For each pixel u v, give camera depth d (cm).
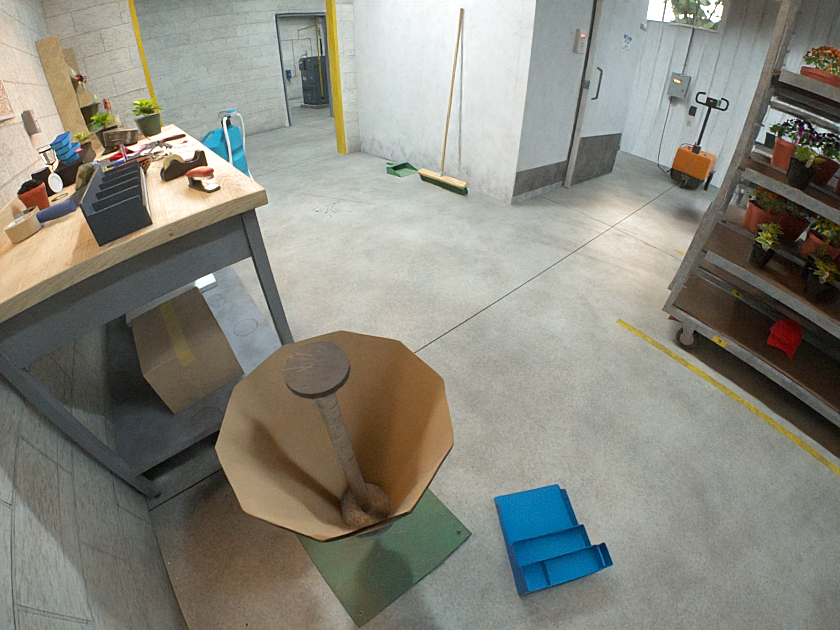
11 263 54.3
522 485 107.9
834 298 102.6
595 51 232.0
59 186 98.4
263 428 60.8
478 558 90.3
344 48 324.7
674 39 349.1
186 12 367.4
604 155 342.4
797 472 96.9
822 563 68.0
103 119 156.4
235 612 74.3
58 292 52.9
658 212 296.5
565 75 236.0
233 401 54.3
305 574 85.3
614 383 140.0
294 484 65.1
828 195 97.4
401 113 329.1
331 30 306.8
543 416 128.8
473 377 144.0
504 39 207.3
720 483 100.2
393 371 68.3
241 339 131.4
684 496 98.8
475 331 165.1
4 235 65.2
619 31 237.7
